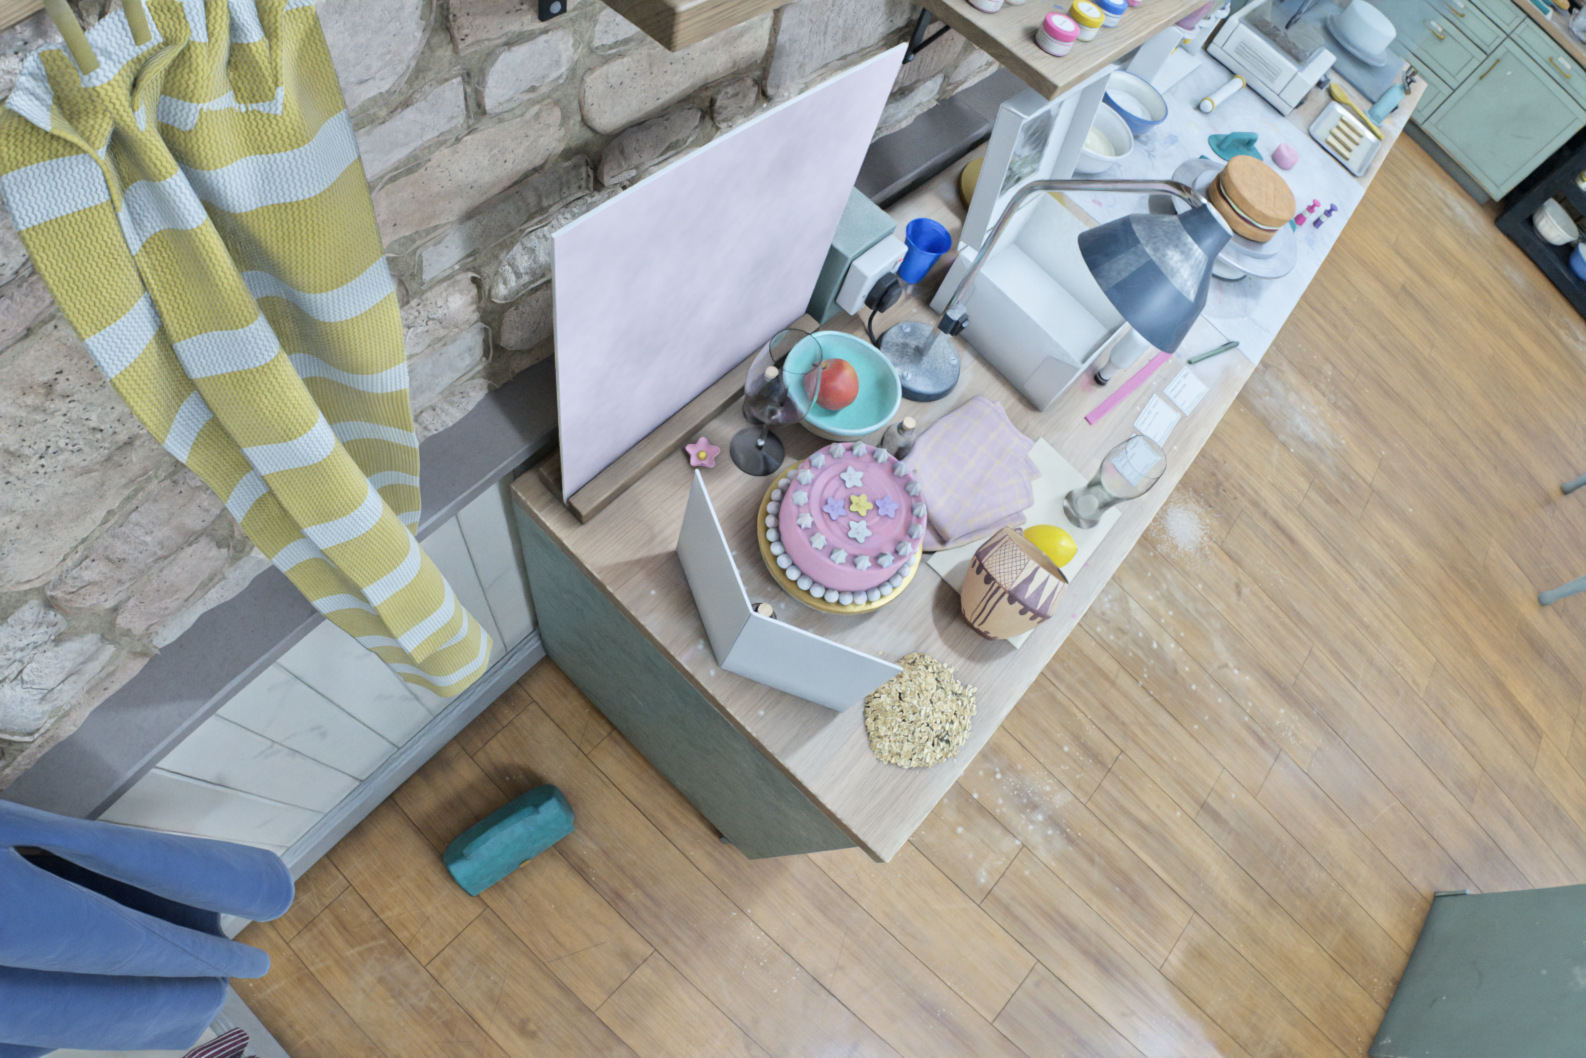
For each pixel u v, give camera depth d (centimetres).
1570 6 350.5
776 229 86.1
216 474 52.6
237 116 36.3
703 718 105.8
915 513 94.4
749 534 103.3
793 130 72.0
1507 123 331.7
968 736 99.0
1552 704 244.0
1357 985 188.4
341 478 56.5
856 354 111.8
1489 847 214.6
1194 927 186.4
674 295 79.5
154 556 66.5
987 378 121.1
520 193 74.9
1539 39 297.2
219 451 52.1
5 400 44.2
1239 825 199.7
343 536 61.3
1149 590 221.2
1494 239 359.9
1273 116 174.8
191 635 79.1
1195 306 64.9
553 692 177.2
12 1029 50.7
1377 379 283.3
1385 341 294.4
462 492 92.5
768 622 77.8
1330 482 255.0
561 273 61.3
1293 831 202.3
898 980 168.5
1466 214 360.9
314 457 53.2
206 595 78.9
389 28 49.8
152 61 30.5
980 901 179.0
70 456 51.7
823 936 169.2
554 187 78.2
